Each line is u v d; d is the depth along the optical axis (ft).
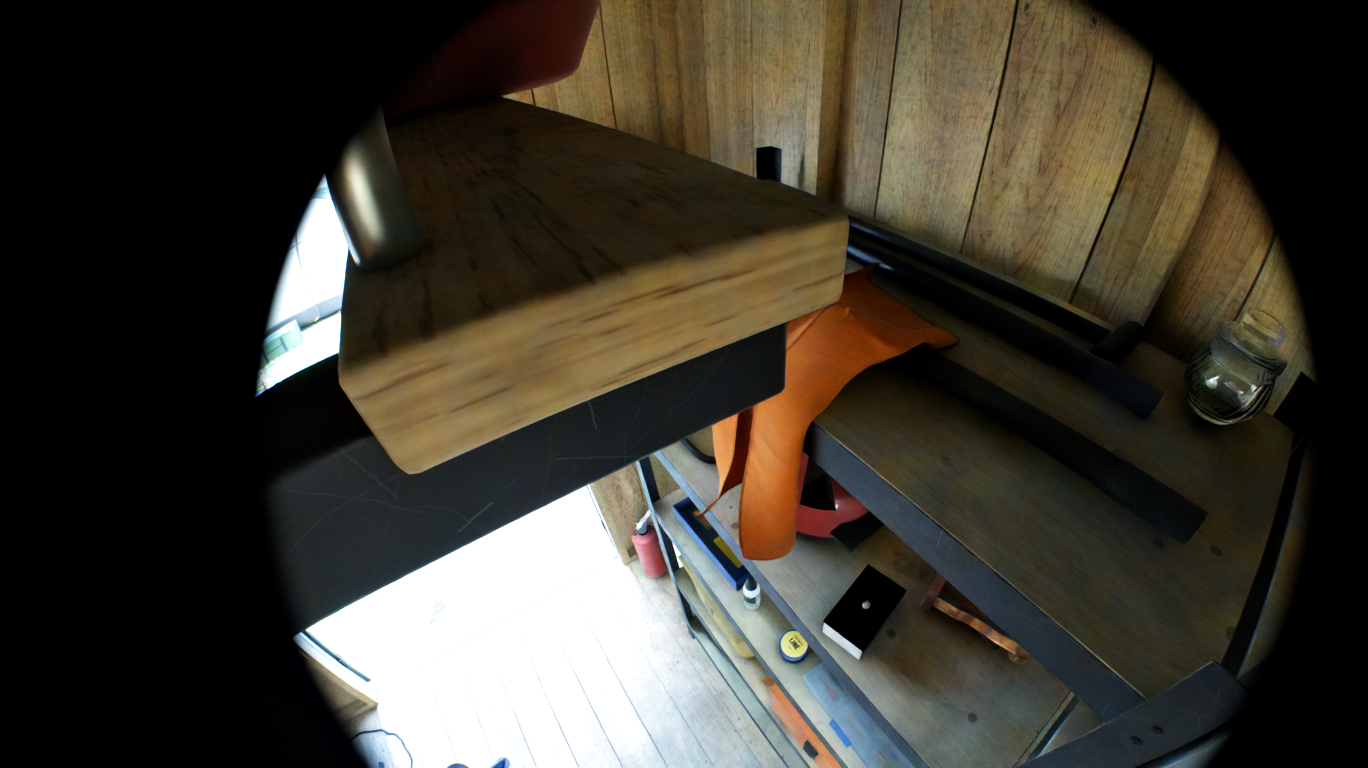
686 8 3.247
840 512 2.380
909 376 1.536
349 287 0.171
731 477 2.094
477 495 0.239
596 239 0.198
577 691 5.807
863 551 2.556
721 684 5.977
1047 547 1.068
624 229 0.207
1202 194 1.410
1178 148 1.479
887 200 2.704
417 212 0.236
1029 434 1.241
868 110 2.508
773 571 2.454
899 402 1.437
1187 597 0.965
